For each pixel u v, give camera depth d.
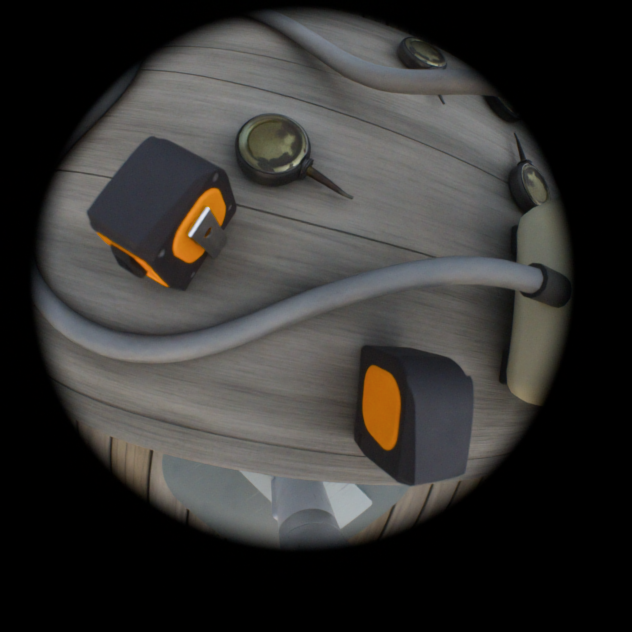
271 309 0.152
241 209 0.175
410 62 0.209
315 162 0.188
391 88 0.156
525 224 0.179
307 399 0.164
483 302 0.194
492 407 0.184
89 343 0.133
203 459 0.149
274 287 0.171
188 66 0.185
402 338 0.180
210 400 0.155
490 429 0.181
